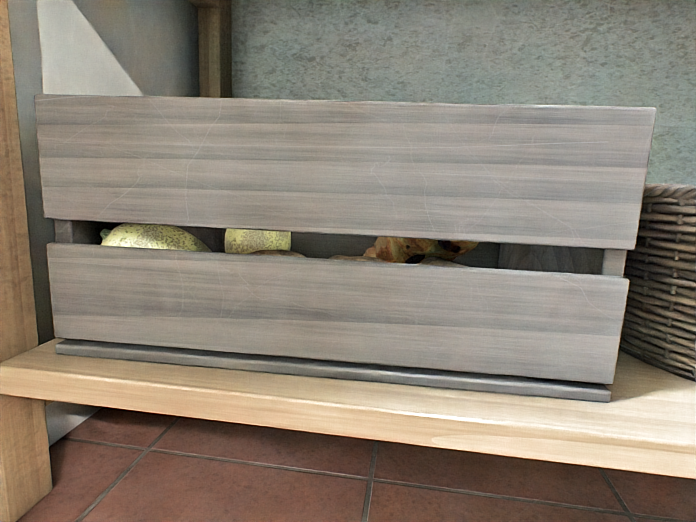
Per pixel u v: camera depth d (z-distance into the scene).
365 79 0.607
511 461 0.410
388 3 0.586
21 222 0.306
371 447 0.423
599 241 0.255
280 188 0.271
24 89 0.354
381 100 0.609
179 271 0.288
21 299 0.311
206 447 0.413
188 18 0.592
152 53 0.518
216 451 0.408
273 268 0.281
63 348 0.308
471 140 0.254
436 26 0.583
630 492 0.375
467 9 0.574
